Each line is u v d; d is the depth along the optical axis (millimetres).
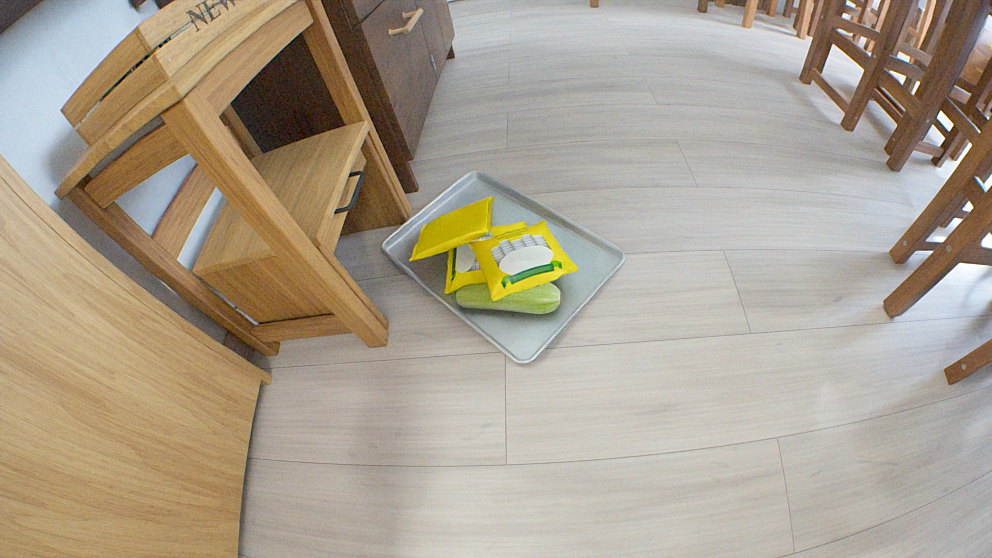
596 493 530
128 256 377
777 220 722
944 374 523
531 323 661
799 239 696
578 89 1003
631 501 520
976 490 406
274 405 638
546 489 540
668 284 672
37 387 182
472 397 613
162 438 381
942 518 408
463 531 521
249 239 465
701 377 590
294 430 612
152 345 379
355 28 473
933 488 437
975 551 353
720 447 538
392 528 529
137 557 284
